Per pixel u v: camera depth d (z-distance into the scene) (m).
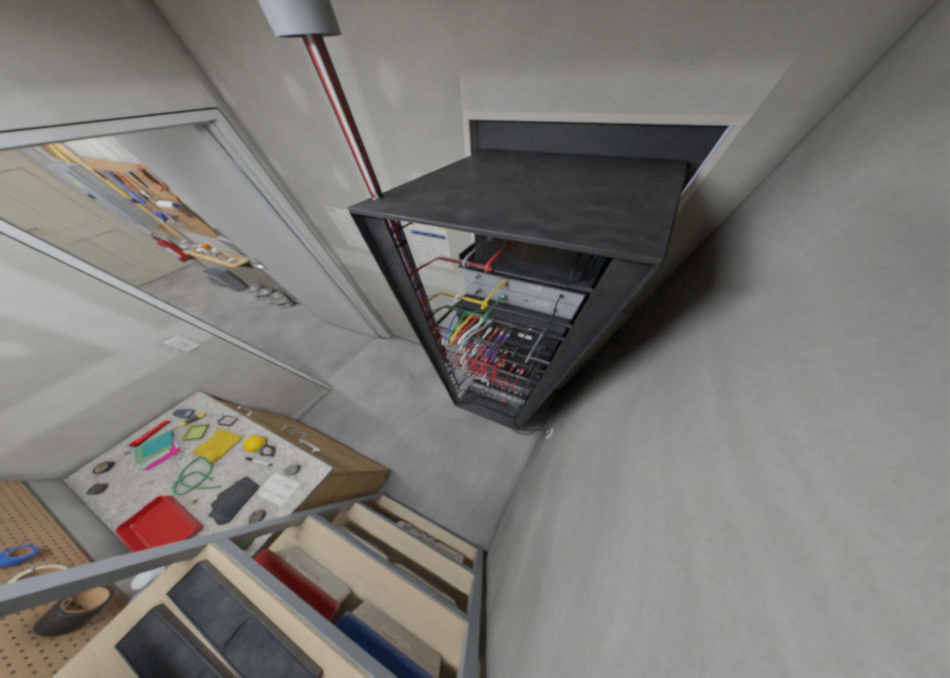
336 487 1.176
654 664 0.249
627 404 0.644
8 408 0.880
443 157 0.824
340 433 1.990
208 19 0.747
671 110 0.539
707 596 0.235
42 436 0.974
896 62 0.363
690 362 0.467
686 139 0.588
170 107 0.876
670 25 0.452
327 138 0.936
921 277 0.207
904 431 0.172
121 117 0.867
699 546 0.267
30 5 0.634
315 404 2.170
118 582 0.783
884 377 0.196
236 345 1.524
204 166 1.210
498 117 0.672
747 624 0.197
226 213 1.532
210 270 3.165
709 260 0.623
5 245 0.746
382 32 0.617
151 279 3.562
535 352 1.071
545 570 0.595
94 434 1.095
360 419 2.064
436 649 0.712
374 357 2.502
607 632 0.325
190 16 0.760
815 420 0.226
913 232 0.229
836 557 0.172
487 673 0.605
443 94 0.676
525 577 0.693
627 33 0.478
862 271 0.255
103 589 0.678
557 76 0.563
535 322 0.894
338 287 1.963
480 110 0.674
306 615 0.533
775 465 0.238
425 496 1.680
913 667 0.128
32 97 0.685
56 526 0.844
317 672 0.461
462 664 0.600
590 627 0.358
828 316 0.264
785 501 0.216
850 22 0.389
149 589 0.553
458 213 0.442
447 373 1.345
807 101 0.464
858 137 0.357
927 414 0.166
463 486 1.713
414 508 1.636
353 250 1.546
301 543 0.882
